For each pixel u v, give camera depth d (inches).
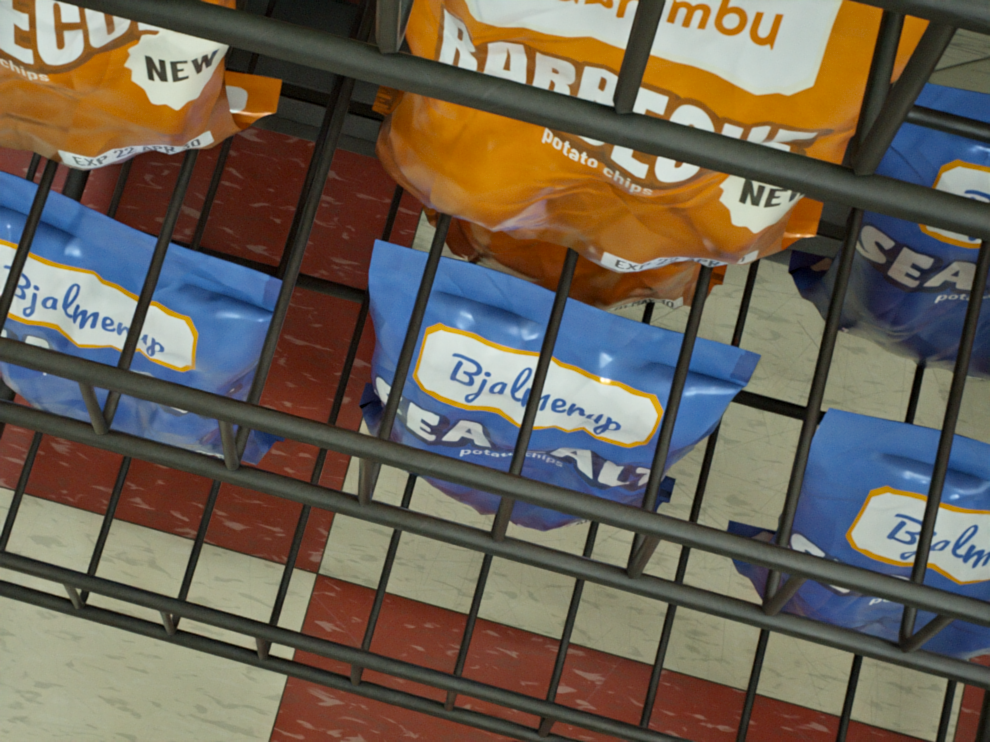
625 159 19.57
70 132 21.99
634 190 19.94
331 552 40.87
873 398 41.77
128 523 40.99
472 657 40.34
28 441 41.42
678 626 40.53
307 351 41.95
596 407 27.06
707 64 18.47
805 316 42.21
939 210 12.36
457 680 29.35
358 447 19.97
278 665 31.59
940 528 26.60
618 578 21.87
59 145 22.24
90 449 41.38
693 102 18.81
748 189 20.22
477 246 31.43
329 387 41.75
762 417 41.65
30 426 22.33
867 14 17.62
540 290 26.25
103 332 27.85
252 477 22.13
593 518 19.87
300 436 20.03
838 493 26.92
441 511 41.10
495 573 40.78
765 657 40.38
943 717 31.38
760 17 17.88
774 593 21.77
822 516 27.38
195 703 40.07
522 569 40.80
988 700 37.68
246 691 40.14
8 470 41.26
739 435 41.55
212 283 26.73
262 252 42.49
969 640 29.52
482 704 40.10
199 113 21.81
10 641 40.36
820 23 17.84
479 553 40.88
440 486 30.67
